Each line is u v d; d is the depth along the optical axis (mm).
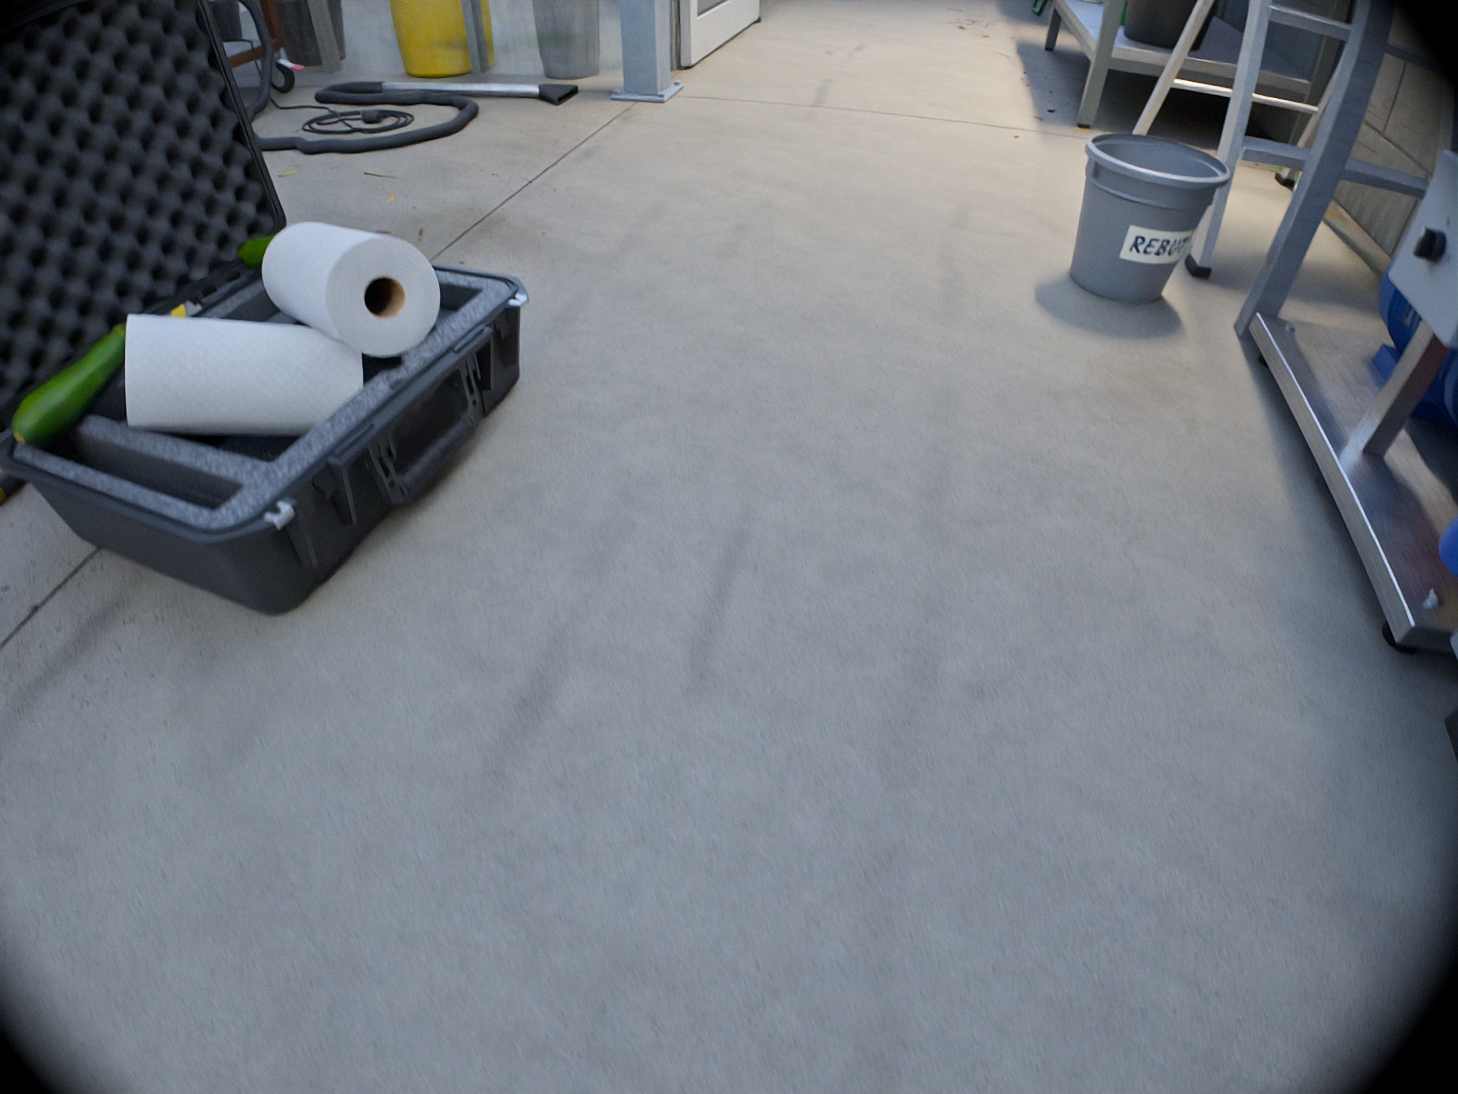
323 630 693
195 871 523
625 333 1088
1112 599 723
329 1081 429
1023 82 2290
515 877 531
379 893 520
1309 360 950
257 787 576
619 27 2879
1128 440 909
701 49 2347
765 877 533
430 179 1573
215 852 535
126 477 731
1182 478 857
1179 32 1758
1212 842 542
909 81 2231
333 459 665
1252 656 670
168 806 560
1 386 704
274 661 666
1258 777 580
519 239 1331
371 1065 438
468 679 655
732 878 532
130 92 748
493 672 661
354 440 681
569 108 1969
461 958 489
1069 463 875
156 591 724
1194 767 590
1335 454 799
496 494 832
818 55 2484
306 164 1686
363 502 752
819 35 2765
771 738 614
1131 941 493
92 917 491
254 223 952
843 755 603
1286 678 651
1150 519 806
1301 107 1505
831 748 608
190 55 806
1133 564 757
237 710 627
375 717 626
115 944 479
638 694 645
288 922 501
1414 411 852
